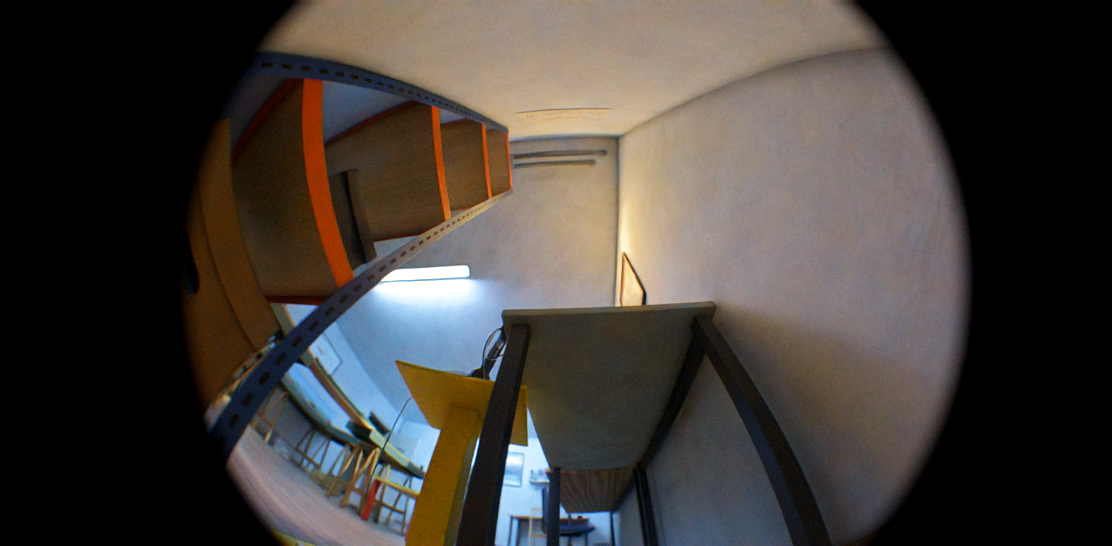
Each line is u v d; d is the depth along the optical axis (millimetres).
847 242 210
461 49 275
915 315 86
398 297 2667
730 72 342
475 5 160
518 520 2675
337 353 2814
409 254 460
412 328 2913
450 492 415
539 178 2080
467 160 931
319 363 1085
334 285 297
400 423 4141
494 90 548
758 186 419
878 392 127
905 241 101
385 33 145
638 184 1448
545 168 2038
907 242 98
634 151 1451
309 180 182
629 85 560
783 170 331
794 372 322
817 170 246
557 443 997
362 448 1454
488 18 199
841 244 223
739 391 397
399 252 424
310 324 198
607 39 296
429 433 4135
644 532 843
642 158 1296
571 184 2114
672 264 998
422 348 3096
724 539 344
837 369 219
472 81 446
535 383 762
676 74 430
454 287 2606
